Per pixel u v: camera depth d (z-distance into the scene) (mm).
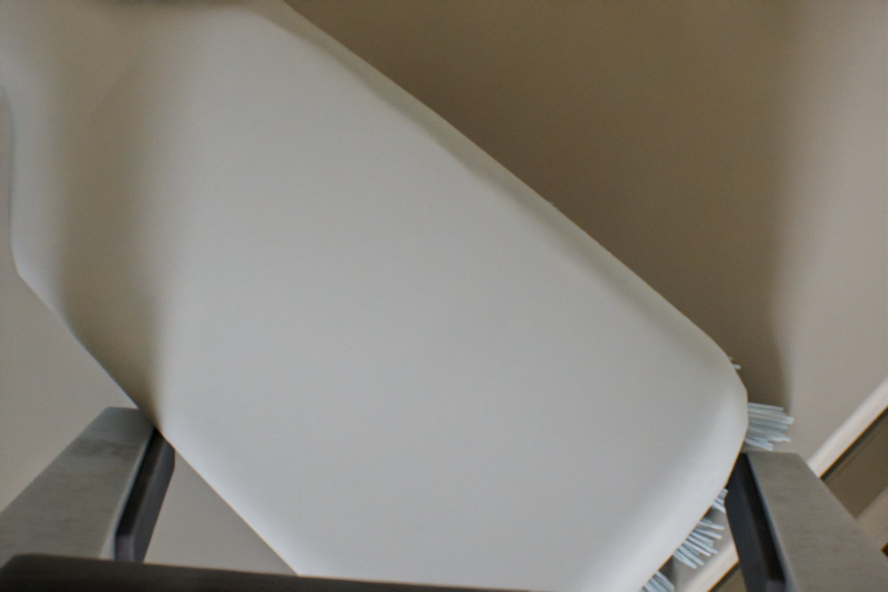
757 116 250
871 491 514
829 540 201
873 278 241
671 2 256
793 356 241
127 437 215
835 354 240
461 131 258
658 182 250
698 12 255
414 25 263
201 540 251
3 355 263
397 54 262
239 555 249
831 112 248
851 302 241
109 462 208
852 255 243
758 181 248
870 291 241
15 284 265
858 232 243
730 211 247
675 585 237
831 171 246
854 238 243
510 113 257
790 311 243
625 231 250
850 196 245
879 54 249
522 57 259
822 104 249
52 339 262
